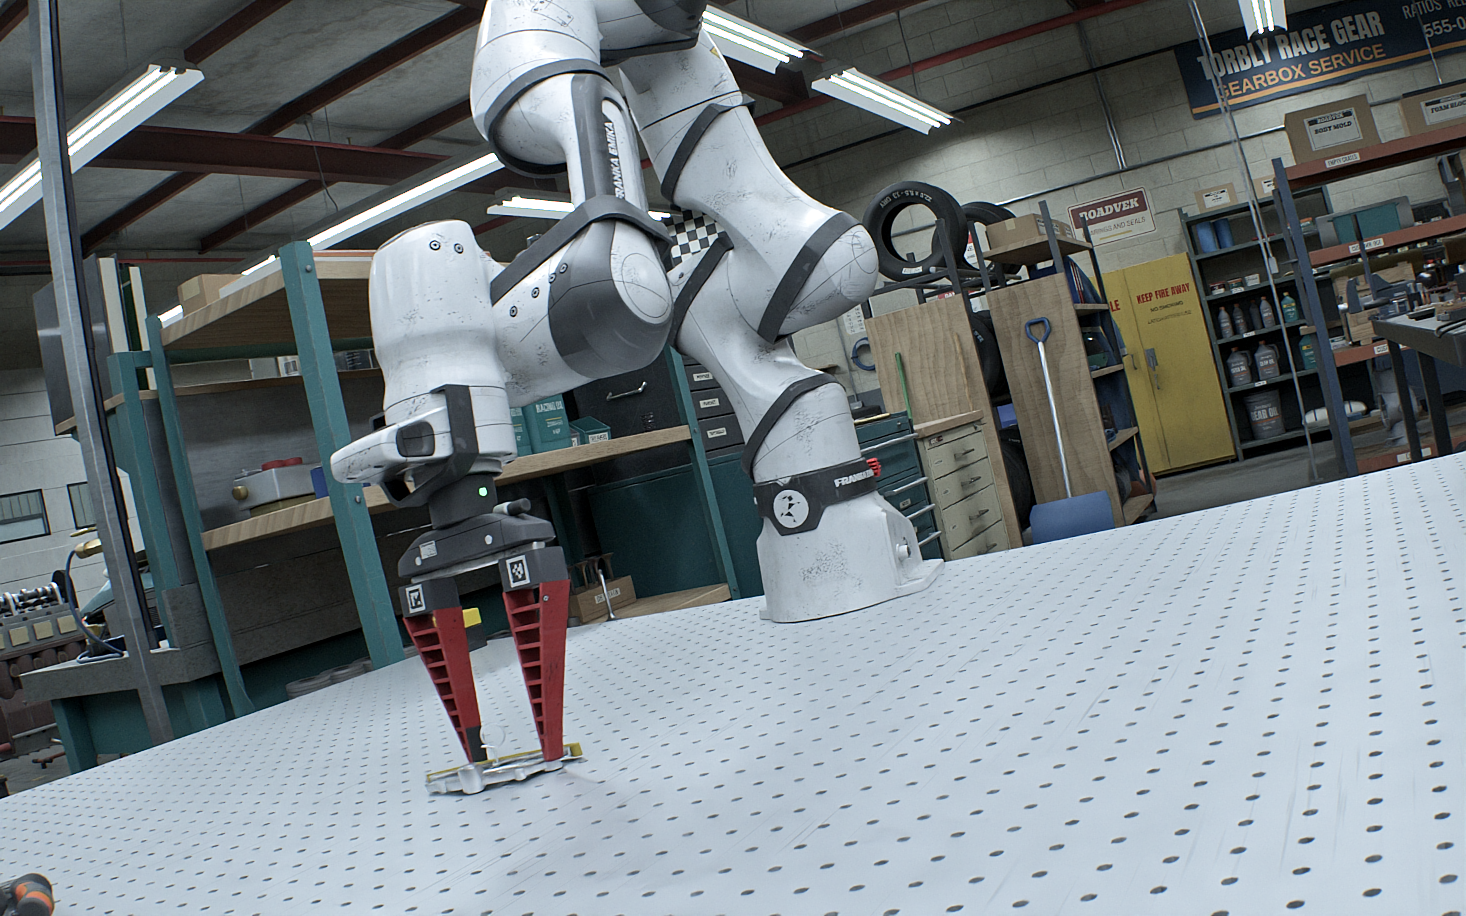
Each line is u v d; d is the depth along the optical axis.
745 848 0.544
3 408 8.752
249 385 2.182
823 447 1.202
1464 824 0.338
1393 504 0.937
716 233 11.064
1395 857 0.336
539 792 0.740
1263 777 0.449
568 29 0.977
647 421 2.660
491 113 0.949
